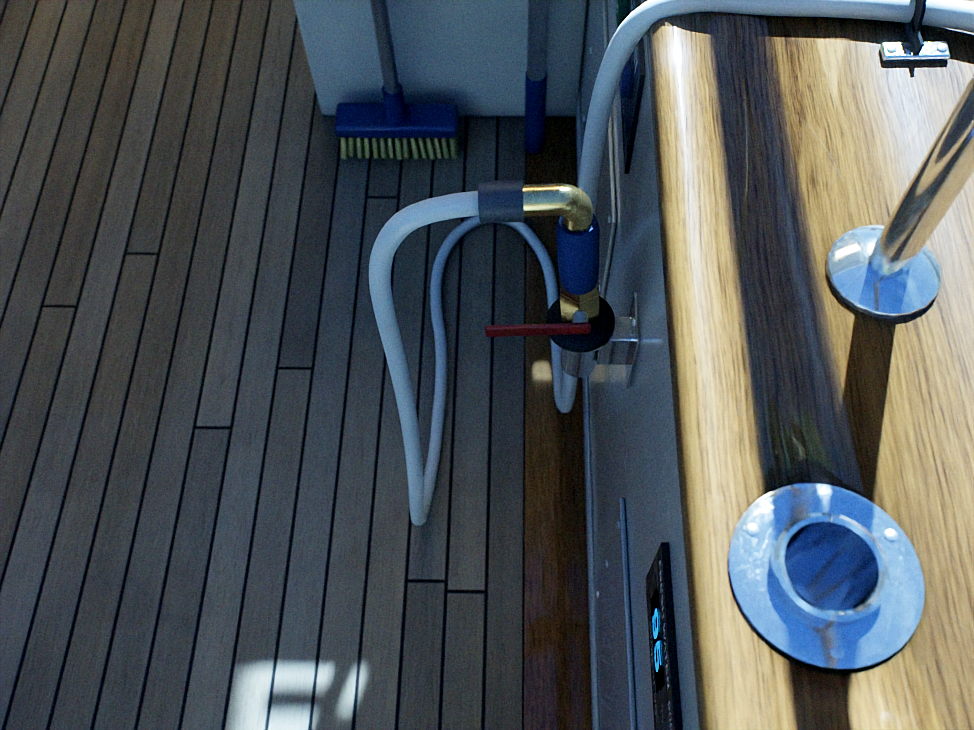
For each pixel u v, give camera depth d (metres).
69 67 1.712
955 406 0.492
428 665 1.217
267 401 1.396
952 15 0.599
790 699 0.426
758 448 0.482
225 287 1.490
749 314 0.519
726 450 0.482
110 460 1.357
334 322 1.457
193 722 1.190
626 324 0.803
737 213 0.551
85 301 1.482
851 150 0.571
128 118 1.656
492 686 1.203
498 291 1.479
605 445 1.072
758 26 0.620
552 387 1.399
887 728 0.420
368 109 1.562
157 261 1.515
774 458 0.480
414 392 1.399
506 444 1.358
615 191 0.990
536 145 1.591
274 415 1.385
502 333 0.752
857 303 0.516
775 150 0.572
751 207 0.553
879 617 0.439
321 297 1.479
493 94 1.597
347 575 1.273
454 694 1.200
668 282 0.543
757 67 0.604
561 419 1.374
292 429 1.374
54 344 1.447
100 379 1.418
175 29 1.754
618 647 0.877
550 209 0.645
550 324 0.743
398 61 1.537
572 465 1.341
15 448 1.368
